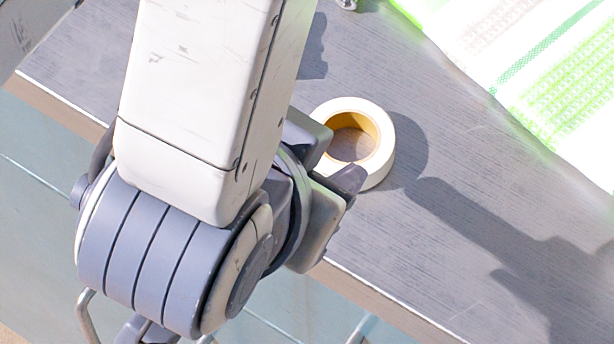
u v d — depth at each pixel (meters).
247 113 0.528
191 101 0.530
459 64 0.951
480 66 0.944
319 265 0.914
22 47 0.370
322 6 0.987
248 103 0.524
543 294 0.887
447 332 0.879
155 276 0.584
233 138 0.533
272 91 0.543
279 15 0.504
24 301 1.539
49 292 1.440
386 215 0.915
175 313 0.588
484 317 0.882
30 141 1.105
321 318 1.027
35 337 1.648
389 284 0.893
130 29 0.983
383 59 0.966
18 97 1.004
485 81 0.942
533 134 0.930
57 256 1.316
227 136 0.532
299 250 0.712
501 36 0.950
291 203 0.681
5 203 1.283
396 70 0.962
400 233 0.909
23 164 1.161
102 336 1.451
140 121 0.545
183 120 0.537
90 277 0.599
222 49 0.511
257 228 0.594
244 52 0.508
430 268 0.897
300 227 0.677
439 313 0.884
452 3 0.963
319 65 0.965
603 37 0.951
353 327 1.003
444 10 0.961
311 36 0.976
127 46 0.977
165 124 0.541
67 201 1.167
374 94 0.954
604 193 0.917
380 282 0.894
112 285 0.595
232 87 0.519
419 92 0.954
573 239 0.903
